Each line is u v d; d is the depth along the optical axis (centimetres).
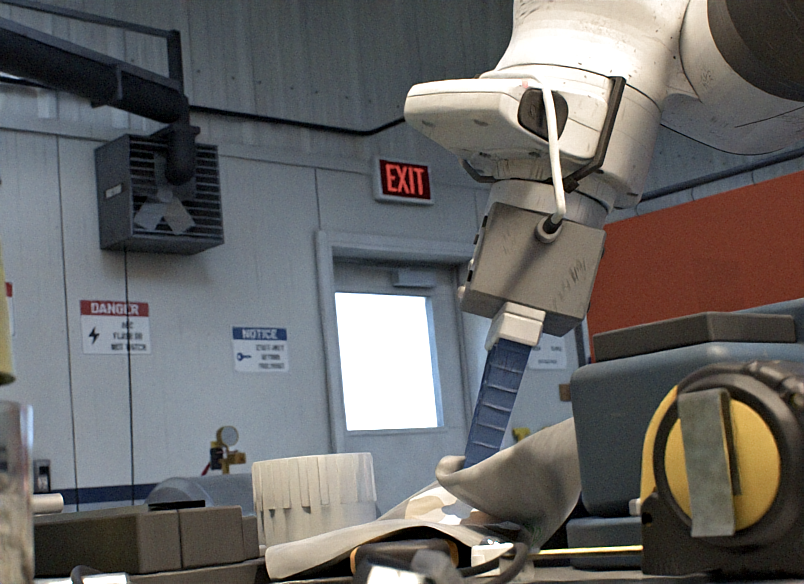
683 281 382.7
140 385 495.4
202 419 510.7
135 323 498.7
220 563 61.3
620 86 62.5
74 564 63.0
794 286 355.6
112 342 490.8
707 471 39.7
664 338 52.3
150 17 529.5
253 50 561.4
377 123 601.1
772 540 39.0
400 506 69.9
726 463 39.2
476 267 62.6
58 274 481.2
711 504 39.5
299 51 576.1
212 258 527.2
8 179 474.8
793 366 40.2
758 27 57.3
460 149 65.0
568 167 63.3
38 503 73.9
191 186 509.1
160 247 499.3
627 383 52.4
